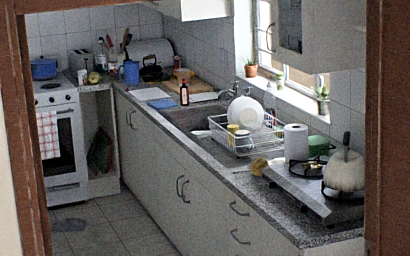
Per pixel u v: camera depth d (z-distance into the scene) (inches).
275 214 128.61
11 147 60.61
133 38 246.35
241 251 146.57
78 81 226.10
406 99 75.16
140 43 239.67
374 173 81.89
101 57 232.76
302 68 133.11
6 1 57.62
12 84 59.37
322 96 156.88
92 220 218.20
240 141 156.27
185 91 193.85
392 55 76.28
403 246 79.60
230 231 146.40
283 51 139.15
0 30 58.01
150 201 206.44
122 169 232.64
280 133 165.78
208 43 211.87
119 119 226.36
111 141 231.85
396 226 80.28
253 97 188.01
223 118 192.51
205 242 166.70
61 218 220.65
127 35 227.23
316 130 159.50
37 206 62.62
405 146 76.53
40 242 63.52
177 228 185.71
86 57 226.06
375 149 80.98
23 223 62.58
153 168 198.36
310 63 130.34
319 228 122.58
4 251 62.79
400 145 77.34
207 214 162.52
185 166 172.06
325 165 139.77
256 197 135.97
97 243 203.79
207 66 215.39
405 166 77.06
